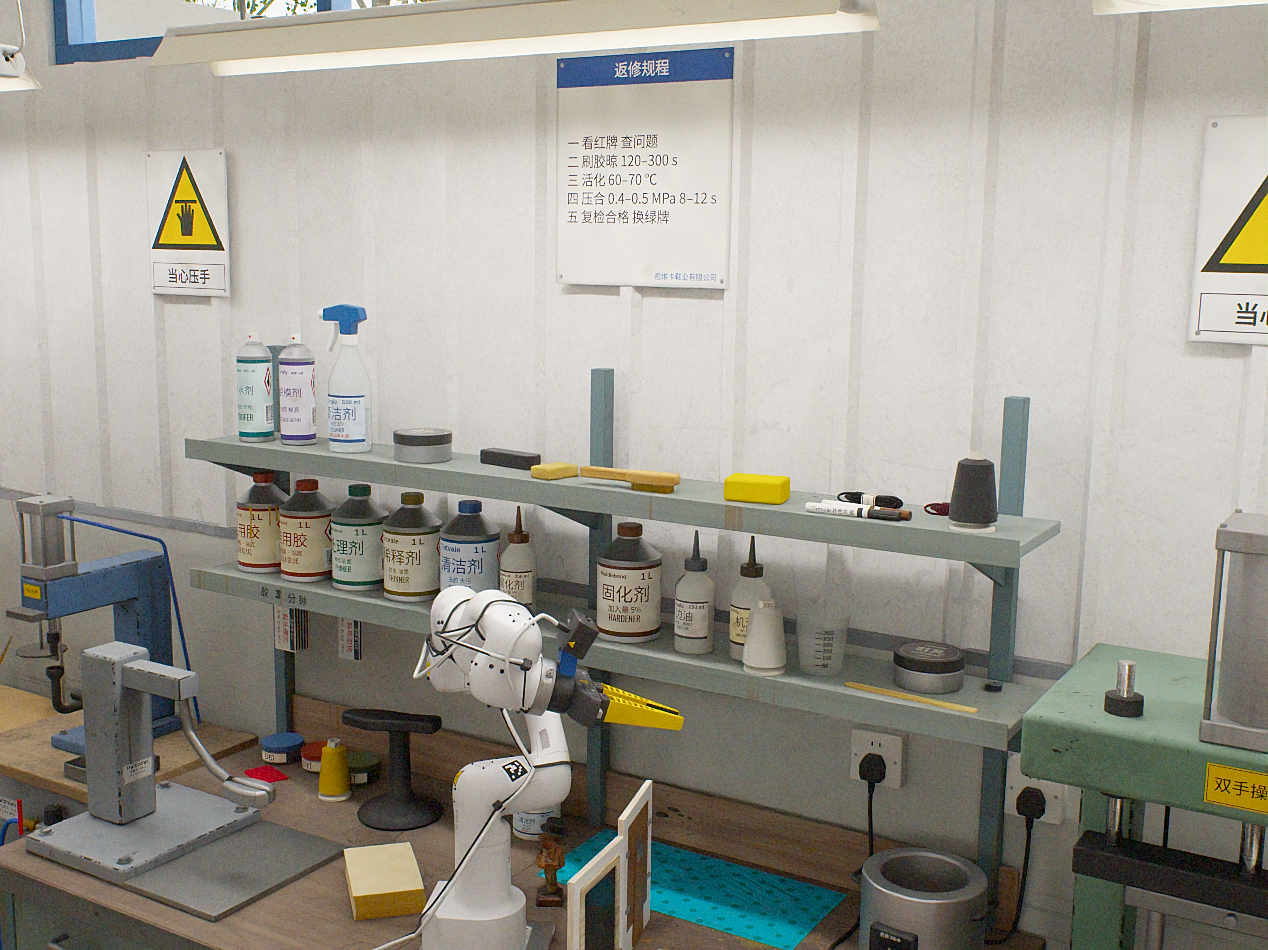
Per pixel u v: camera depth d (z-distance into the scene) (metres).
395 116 2.613
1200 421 1.943
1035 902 2.144
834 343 2.210
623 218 2.360
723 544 2.347
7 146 3.217
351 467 2.417
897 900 1.932
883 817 2.260
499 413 2.579
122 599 2.825
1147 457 1.987
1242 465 1.906
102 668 2.370
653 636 2.257
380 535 2.550
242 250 2.868
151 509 3.124
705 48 2.262
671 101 2.282
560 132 2.402
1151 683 1.744
